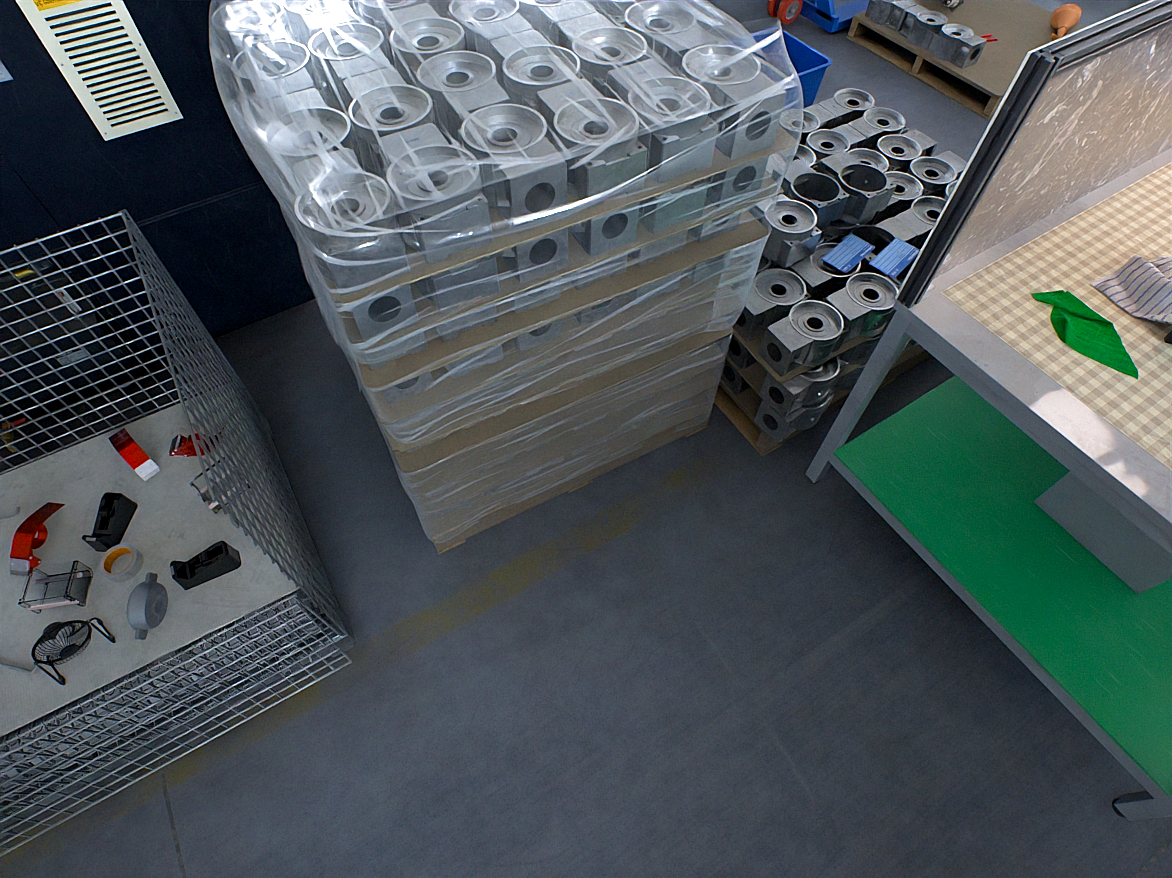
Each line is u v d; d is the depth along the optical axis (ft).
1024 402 4.858
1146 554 5.971
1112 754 5.614
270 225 7.918
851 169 7.800
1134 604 6.167
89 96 6.060
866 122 8.984
